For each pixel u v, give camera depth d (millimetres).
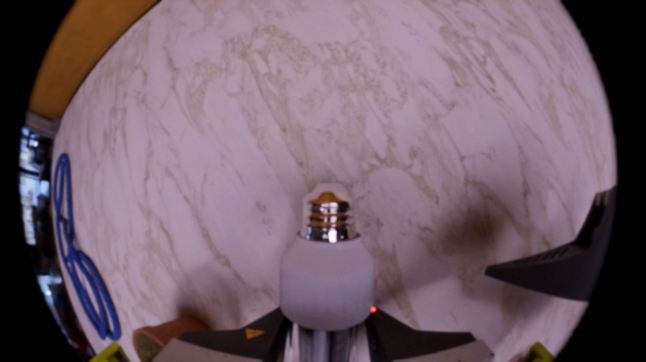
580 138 96
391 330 75
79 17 111
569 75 102
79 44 162
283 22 152
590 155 91
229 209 138
